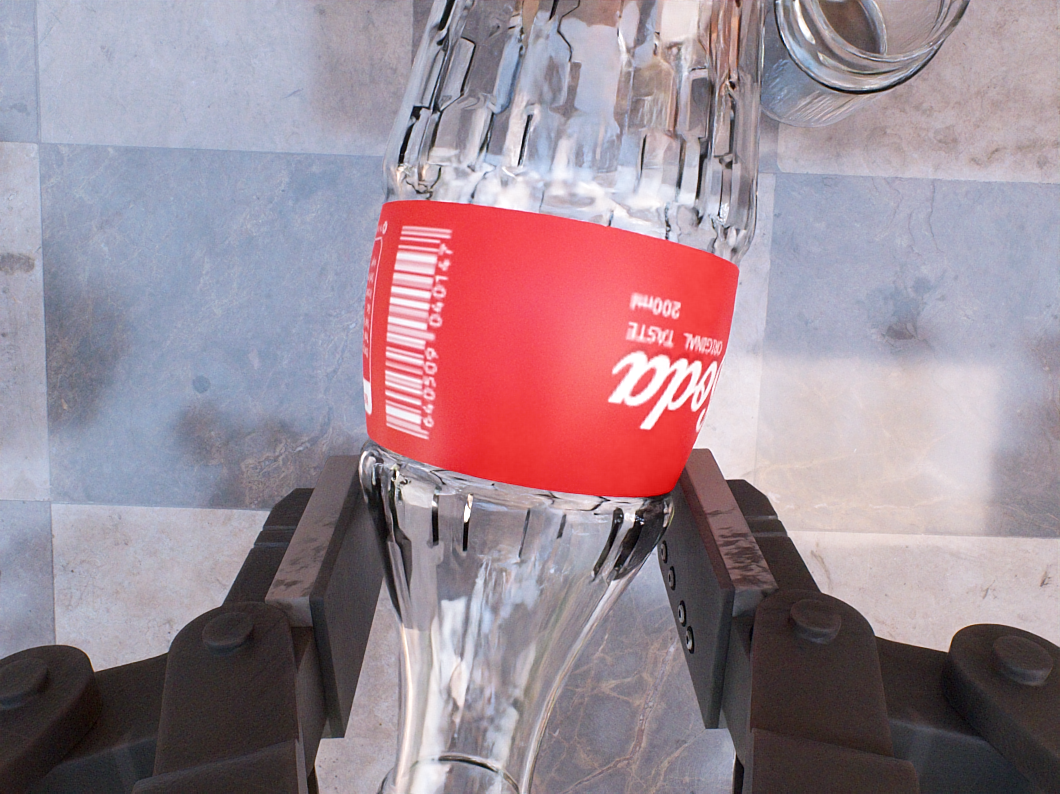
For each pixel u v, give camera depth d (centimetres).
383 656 39.5
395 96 36.4
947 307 37.7
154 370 37.8
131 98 36.4
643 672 39.7
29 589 39.0
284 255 37.2
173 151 36.6
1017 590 39.3
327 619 8.9
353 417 38.1
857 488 38.7
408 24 36.1
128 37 36.0
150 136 36.6
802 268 37.4
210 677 7.5
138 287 37.4
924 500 38.8
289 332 37.6
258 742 6.8
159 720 7.7
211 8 35.9
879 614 39.4
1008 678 7.4
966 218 37.2
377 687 39.7
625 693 39.8
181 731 6.9
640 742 40.1
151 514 38.6
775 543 10.2
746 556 9.3
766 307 37.6
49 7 35.9
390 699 39.8
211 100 36.4
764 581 8.9
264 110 36.5
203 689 7.4
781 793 5.7
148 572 39.0
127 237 37.1
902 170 36.9
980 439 38.4
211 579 39.0
